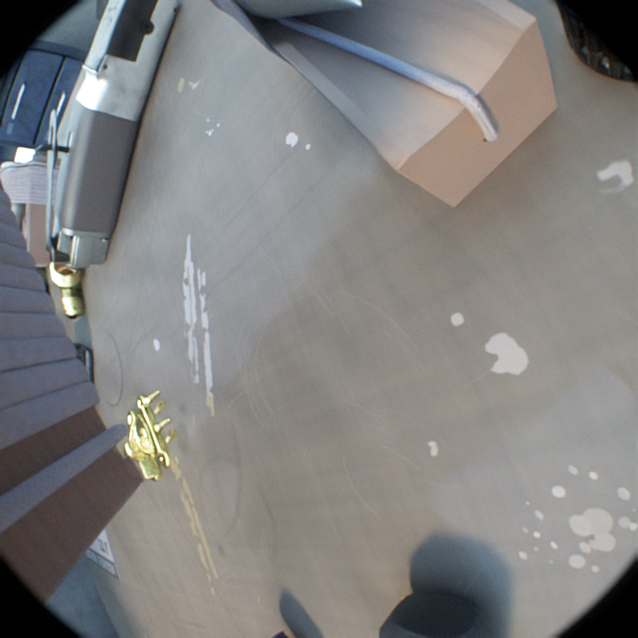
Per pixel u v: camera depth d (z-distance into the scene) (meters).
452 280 0.104
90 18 1.426
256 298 0.160
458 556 0.107
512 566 0.096
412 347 0.114
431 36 0.066
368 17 0.075
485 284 0.098
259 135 0.153
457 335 0.104
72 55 1.298
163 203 0.210
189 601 0.231
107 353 0.285
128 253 0.246
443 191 0.089
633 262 0.075
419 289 0.111
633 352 0.076
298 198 0.140
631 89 0.069
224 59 0.166
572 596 0.084
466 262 0.101
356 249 0.125
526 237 0.091
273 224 0.150
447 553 0.109
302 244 0.141
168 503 0.233
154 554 0.261
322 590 0.146
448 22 0.063
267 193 0.152
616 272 0.078
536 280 0.090
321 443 0.141
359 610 0.133
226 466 0.184
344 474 0.134
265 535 0.168
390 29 0.072
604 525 0.080
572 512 0.085
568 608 0.084
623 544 0.076
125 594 0.332
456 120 0.066
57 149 0.202
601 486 0.081
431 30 0.066
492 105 0.068
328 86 0.080
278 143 0.146
